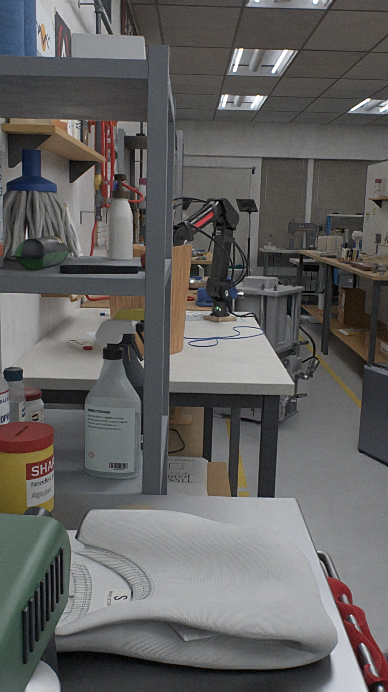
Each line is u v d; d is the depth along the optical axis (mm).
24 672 416
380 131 10793
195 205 10897
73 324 2402
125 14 4355
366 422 3730
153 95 993
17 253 1116
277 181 10978
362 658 764
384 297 6995
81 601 764
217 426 4201
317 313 7409
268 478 1720
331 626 674
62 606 496
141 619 656
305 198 11028
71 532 850
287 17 5041
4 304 1698
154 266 1040
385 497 3205
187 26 5352
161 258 1038
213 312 2562
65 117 1427
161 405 1082
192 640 659
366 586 2428
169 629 680
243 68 7186
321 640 657
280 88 7877
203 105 9282
